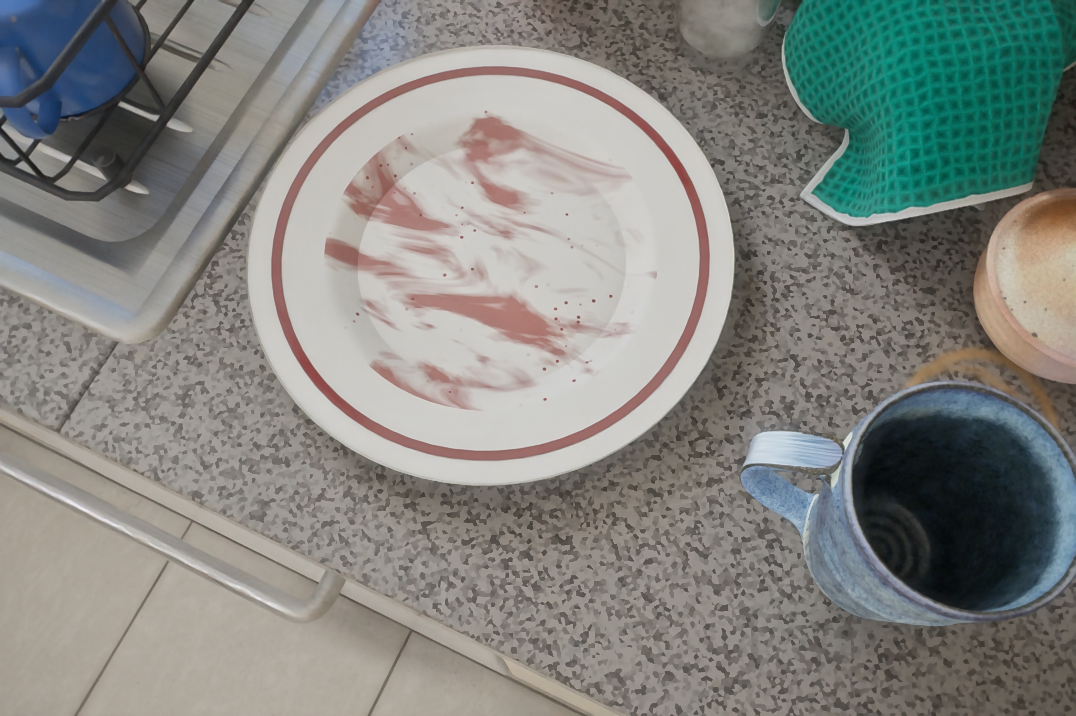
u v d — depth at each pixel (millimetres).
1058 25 484
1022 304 483
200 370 524
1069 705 462
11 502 1426
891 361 523
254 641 1355
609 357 509
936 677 466
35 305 538
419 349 522
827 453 400
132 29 544
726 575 484
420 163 562
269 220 533
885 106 500
